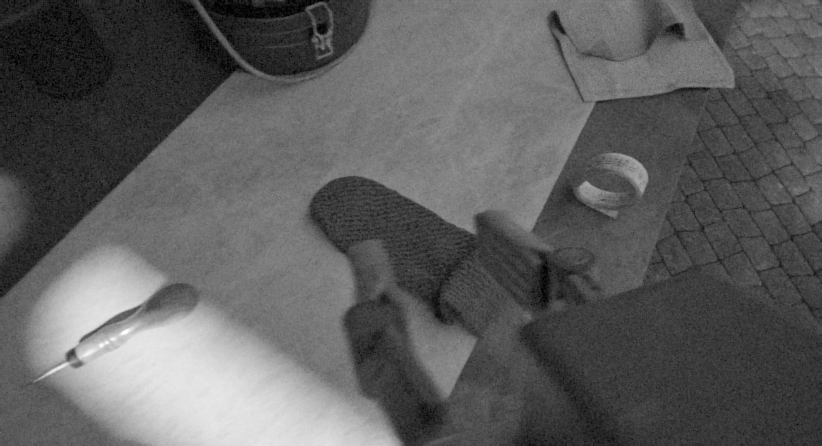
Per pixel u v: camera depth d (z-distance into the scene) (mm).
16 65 420
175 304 336
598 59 512
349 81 475
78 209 395
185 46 483
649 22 538
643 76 510
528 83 492
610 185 446
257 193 411
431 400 92
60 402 327
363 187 413
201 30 437
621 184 447
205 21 398
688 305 55
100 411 326
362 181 417
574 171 450
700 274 60
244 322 361
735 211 1507
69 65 458
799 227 1498
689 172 1563
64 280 365
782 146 1644
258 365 348
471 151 448
